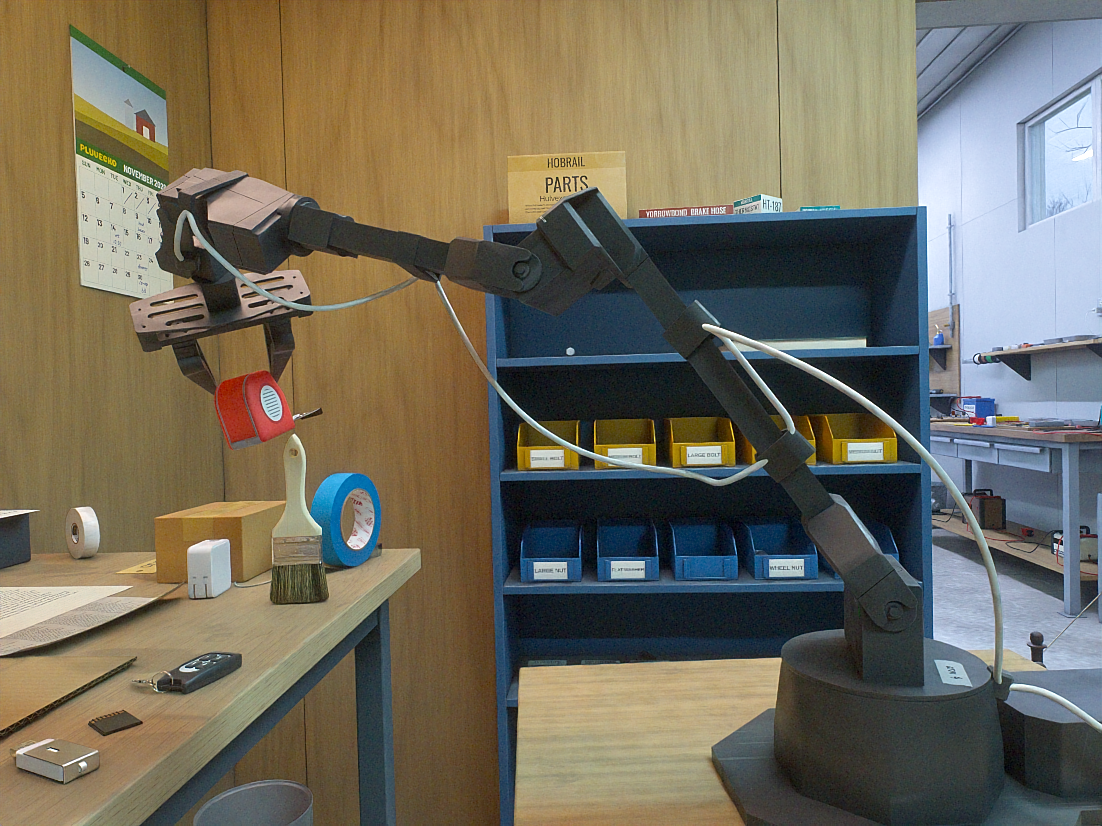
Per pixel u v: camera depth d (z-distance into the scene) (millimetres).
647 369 1809
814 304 1778
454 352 1856
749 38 1788
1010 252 5250
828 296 1776
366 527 1012
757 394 1793
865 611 442
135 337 1560
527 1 1823
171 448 1679
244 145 1880
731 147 1798
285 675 623
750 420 478
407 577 1008
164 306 665
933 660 475
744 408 479
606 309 1813
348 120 1860
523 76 1828
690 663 712
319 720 1902
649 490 1816
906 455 1582
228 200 567
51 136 1335
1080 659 3088
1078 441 3606
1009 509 5349
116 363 1497
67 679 565
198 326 653
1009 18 1859
